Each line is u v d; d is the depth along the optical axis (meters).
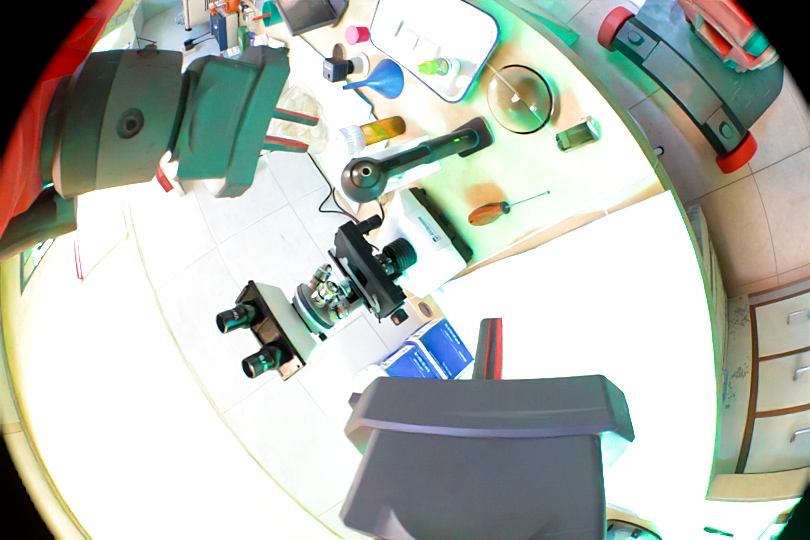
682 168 0.567
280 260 0.701
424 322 0.809
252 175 0.163
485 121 0.281
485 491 0.064
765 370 0.267
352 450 0.669
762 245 0.370
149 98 0.058
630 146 0.174
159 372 0.516
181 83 0.077
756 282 0.437
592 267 0.286
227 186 0.150
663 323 0.231
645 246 0.215
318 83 0.478
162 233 0.571
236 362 0.608
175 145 0.097
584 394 0.079
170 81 0.063
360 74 0.371
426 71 0.233
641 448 0.333
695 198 0.579
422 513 0.061
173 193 0.597
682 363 0.222
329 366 0.697
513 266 0.397
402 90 0.345
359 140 0.351
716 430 0.195
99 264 0.460
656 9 0.187
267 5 0.272
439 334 0.672
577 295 0.326
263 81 0.118
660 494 0.316
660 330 0.239
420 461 0.077
